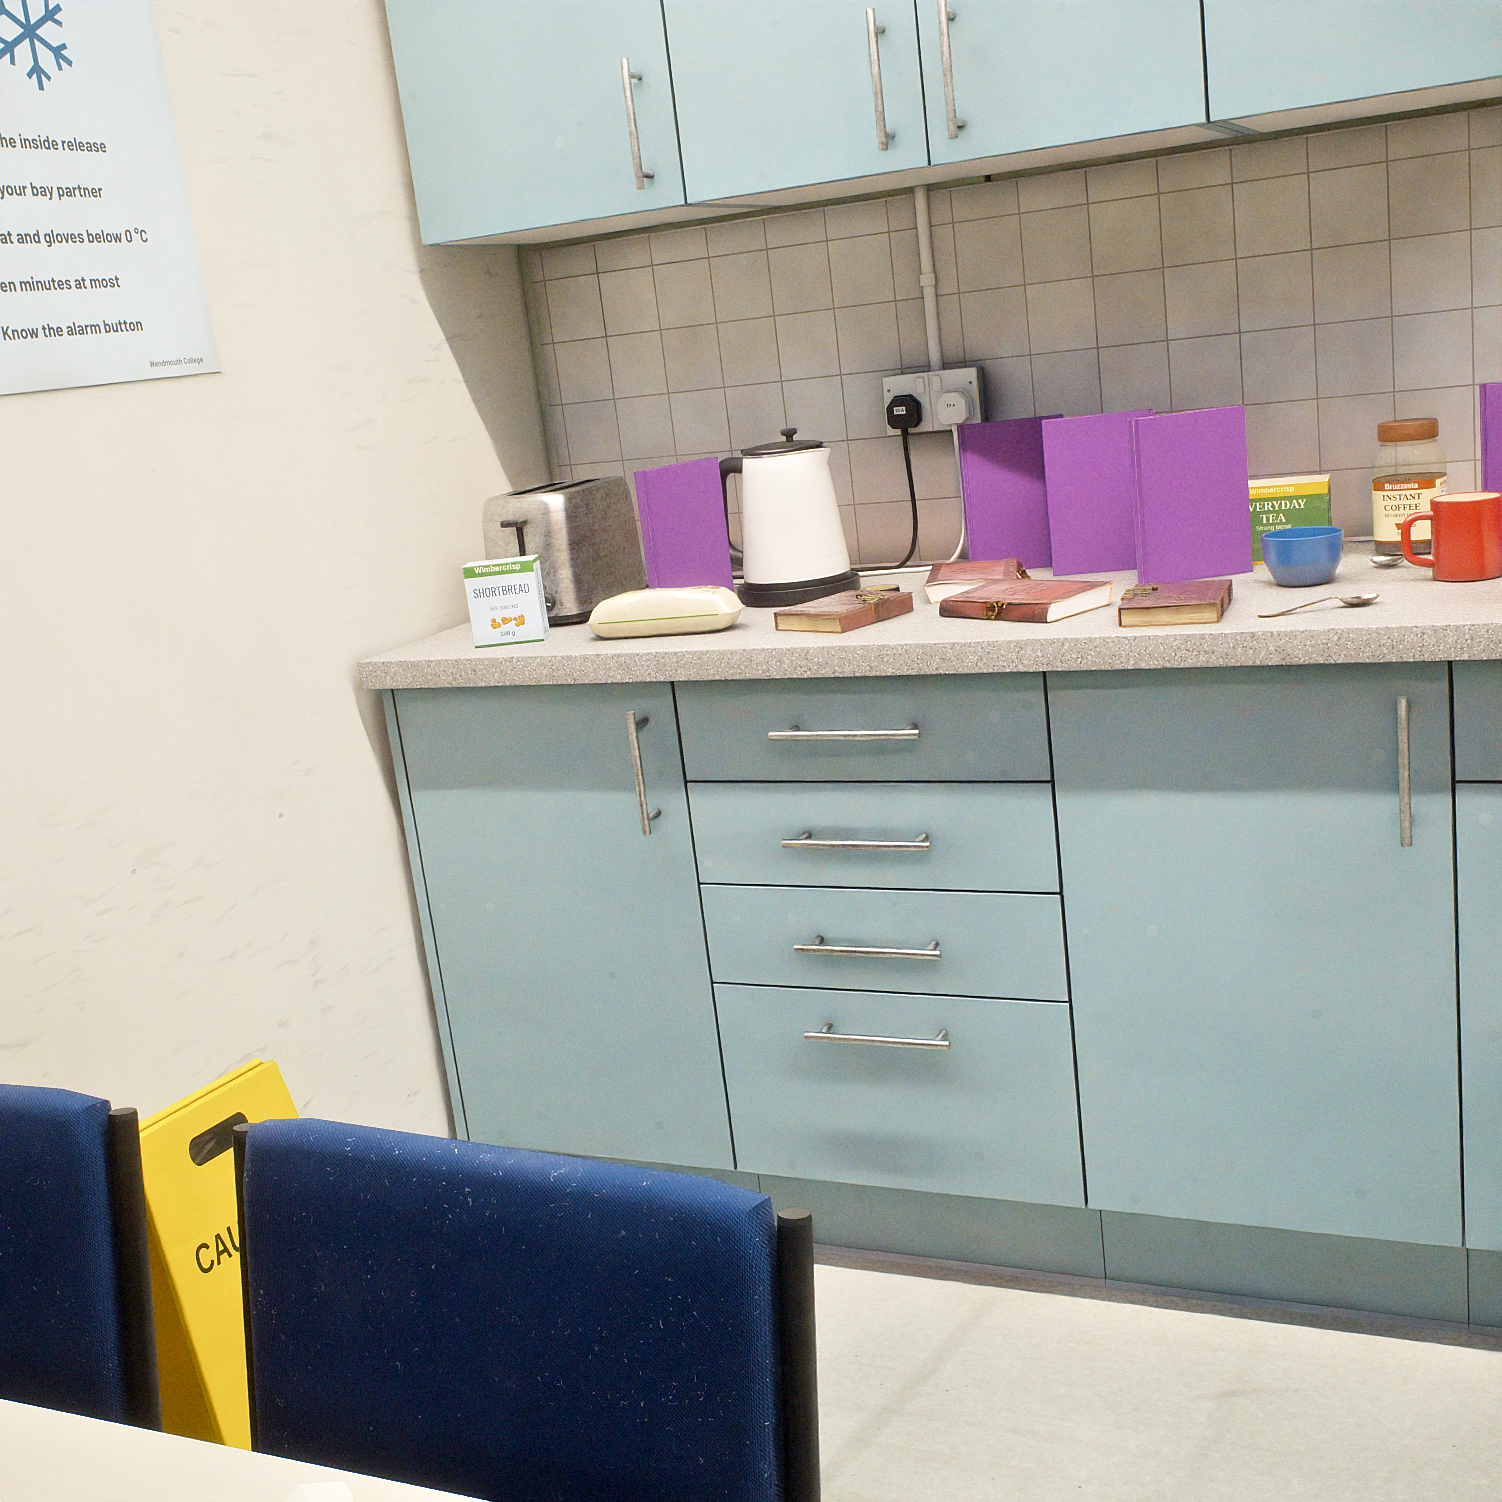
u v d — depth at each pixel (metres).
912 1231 2.447
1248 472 2.482
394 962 2.557
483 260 2.777
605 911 2.439
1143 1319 2.261
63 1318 1.277
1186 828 2.063
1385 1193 2.081
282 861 2.336
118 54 2.075
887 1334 2.297
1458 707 1.902
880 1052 2.316
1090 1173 2.236
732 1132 2.459
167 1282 1.870
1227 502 2.274
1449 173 2.278
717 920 2.366
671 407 2.824
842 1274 2.454
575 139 2.431
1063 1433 2.055
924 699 2.157
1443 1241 2.068
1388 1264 2.172
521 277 2.878
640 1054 2.479
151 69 2.124
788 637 2.234
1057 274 2.518
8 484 1.930
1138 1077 2.173
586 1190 1.050
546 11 2.399
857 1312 2.356
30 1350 1.291
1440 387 2.350
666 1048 2.458
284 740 2.341
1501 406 2.108
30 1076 1.953
